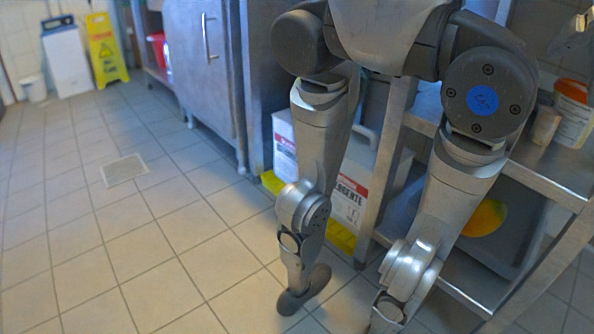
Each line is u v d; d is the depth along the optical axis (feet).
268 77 3.375
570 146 1.443
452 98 0.832
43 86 6.604
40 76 6.697
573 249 1.146
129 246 2.911
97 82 6.944
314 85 1.402
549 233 3.026
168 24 3.882
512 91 0.685
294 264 2.005
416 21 0.745
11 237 2.832
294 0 3.058
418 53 0.810
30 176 3.859
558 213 2.869
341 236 2.975
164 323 2.247
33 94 6.409
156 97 6.376
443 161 1.049
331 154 1.574
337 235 2.987
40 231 2.965
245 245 3.007
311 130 1.465
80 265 2.644
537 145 1.455
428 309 2.383
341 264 2.826
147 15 7.165
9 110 6.238
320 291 2.565
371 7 0.801
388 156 1.966
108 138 4.827
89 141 4.747
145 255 2.830
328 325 2.300
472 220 2.015
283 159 3.488
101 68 6.911
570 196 1.108
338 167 1.721
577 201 1.085
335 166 1.679
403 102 1.711
